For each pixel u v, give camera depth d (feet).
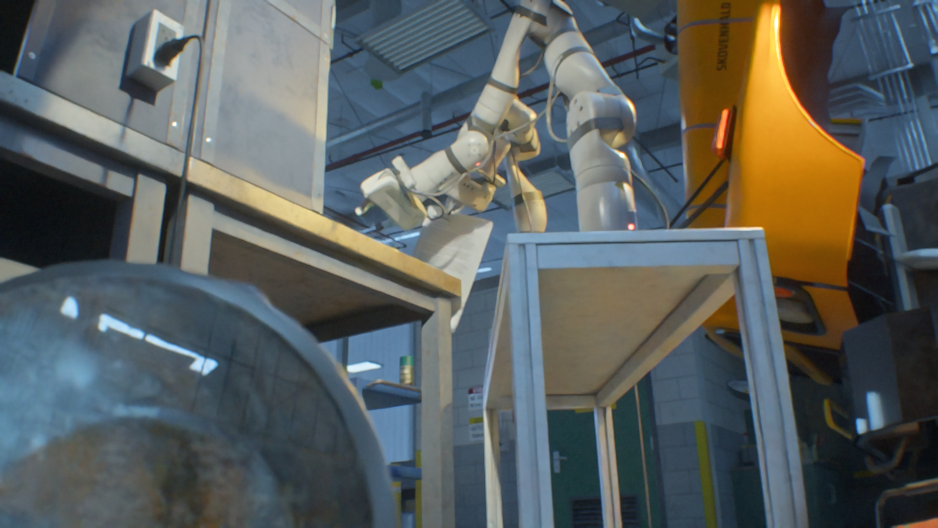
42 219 4.365
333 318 6.423
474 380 26.368
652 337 4.966
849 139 13.652
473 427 25.853
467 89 35.287
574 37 4.750
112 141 3.617
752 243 3.445
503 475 24.685
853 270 13.546
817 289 7.056
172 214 4.071
